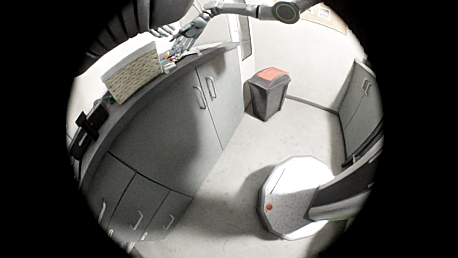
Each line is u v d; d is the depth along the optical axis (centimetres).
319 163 56.2
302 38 73.5
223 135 88.2
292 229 35.3
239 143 109.5
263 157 95.6
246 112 135.9
